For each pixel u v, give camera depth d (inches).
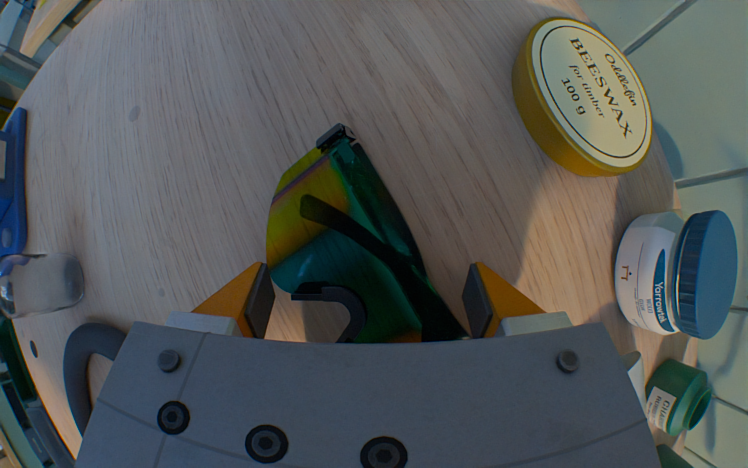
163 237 5.75
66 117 6.04
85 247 5.83
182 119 5.82
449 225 5.57
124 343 2.29
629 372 4.13
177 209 5.75
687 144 4.43
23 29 23.98
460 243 5.56
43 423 28.33
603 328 2.44
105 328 5.21
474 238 5.55
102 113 5.95
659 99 4.80
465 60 5.67
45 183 6.00
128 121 5.89
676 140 4.79
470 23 5.70
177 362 2.19
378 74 5.71
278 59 5.79
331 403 2.07
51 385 5.79
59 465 25.28
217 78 5.83
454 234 5.57
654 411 4.44
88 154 5.92
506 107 5.61
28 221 6.00
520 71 4.88
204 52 5.87
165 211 5.76
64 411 5.75
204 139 5.78
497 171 5.58
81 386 5.29
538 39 4.55
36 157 6.07
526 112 5.26
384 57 5.72
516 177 5.56
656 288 3.87
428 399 2.09
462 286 5.53
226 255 5.68
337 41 5.76
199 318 3.37
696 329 2.82
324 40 5.77
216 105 5.80
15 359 29.26
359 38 5.75
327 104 5.72
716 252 2.79
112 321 5.74
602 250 5.44
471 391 2.11
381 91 5.69
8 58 22.47
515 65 5.37
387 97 5.69
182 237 5.73
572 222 5.49
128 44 6.02
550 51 4.54
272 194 5.69
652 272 3.98
